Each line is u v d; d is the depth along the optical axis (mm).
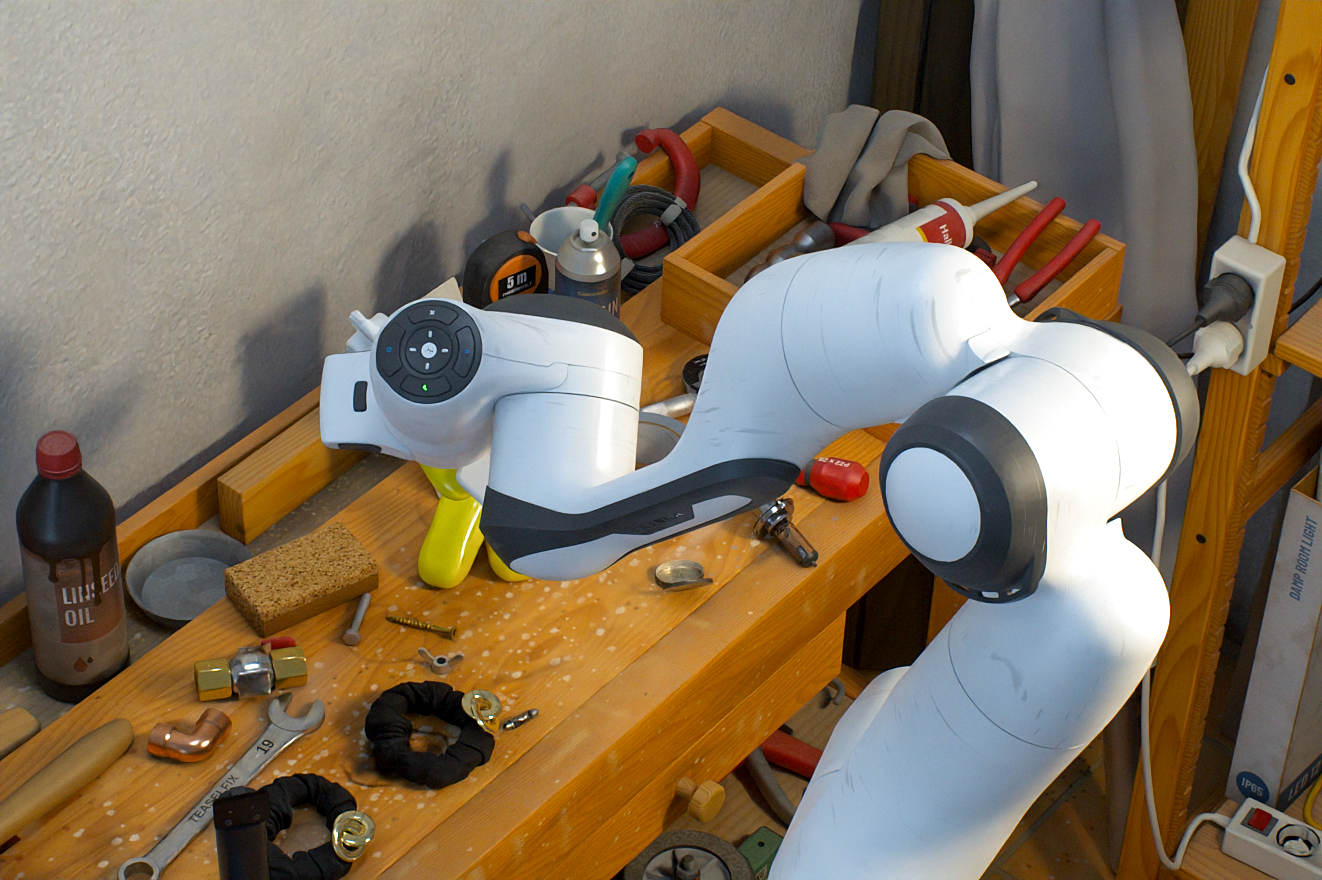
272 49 2572
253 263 2675
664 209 2984
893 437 1788
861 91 3396
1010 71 3106
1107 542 1826
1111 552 1826
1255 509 3026
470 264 2734
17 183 2398
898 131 2929
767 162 3061
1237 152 3400
